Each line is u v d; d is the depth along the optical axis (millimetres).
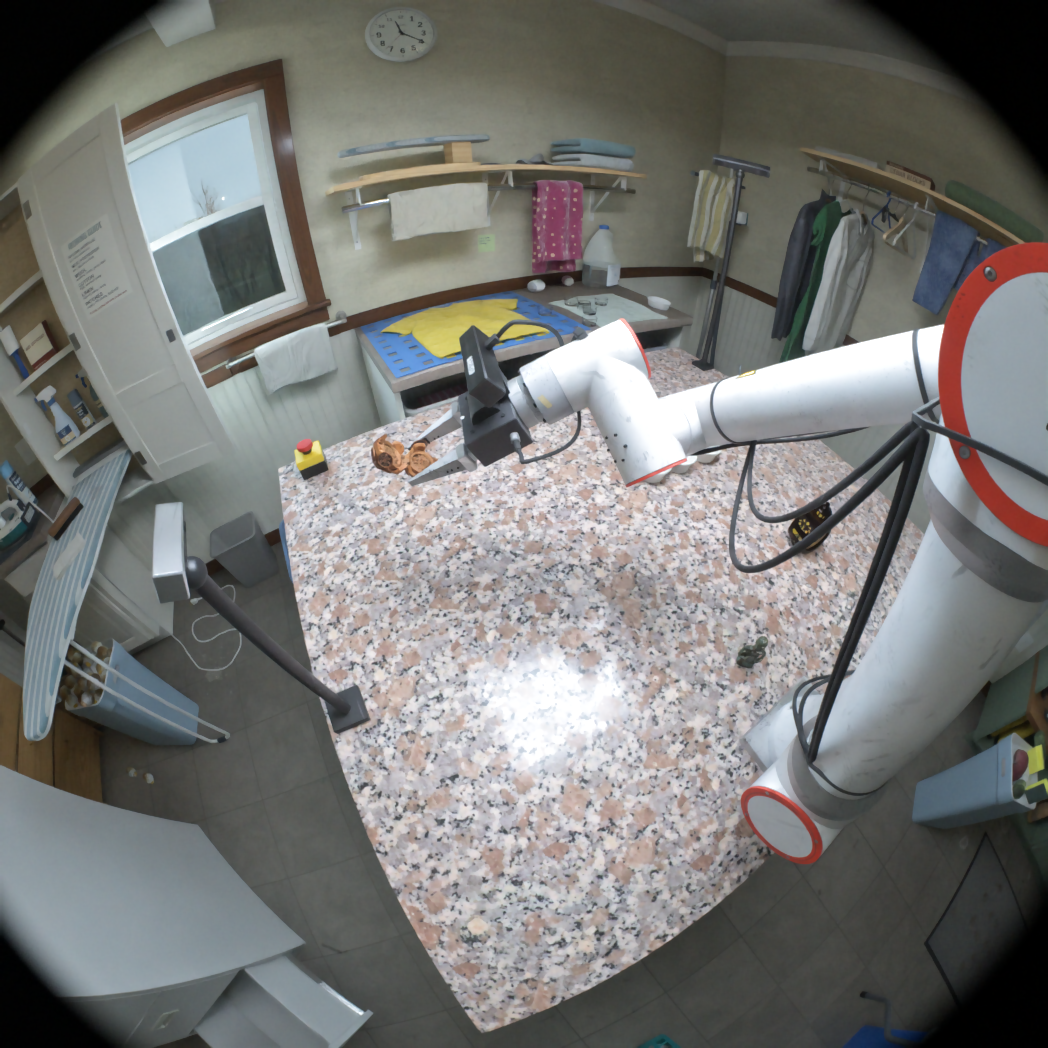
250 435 1410
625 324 393
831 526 169
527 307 1366
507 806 460
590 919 353
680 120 1123
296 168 795
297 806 1070
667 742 504
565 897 376
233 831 970
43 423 735
